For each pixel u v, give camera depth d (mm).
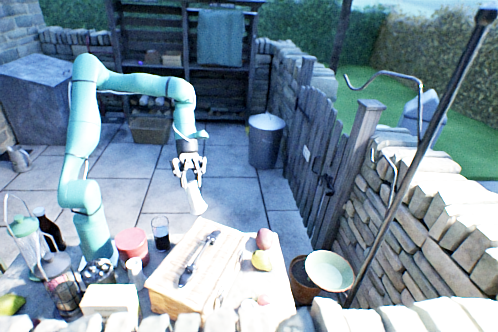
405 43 6363
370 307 1426
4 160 2859
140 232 974
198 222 1017
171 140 3468
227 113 3995
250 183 2796
